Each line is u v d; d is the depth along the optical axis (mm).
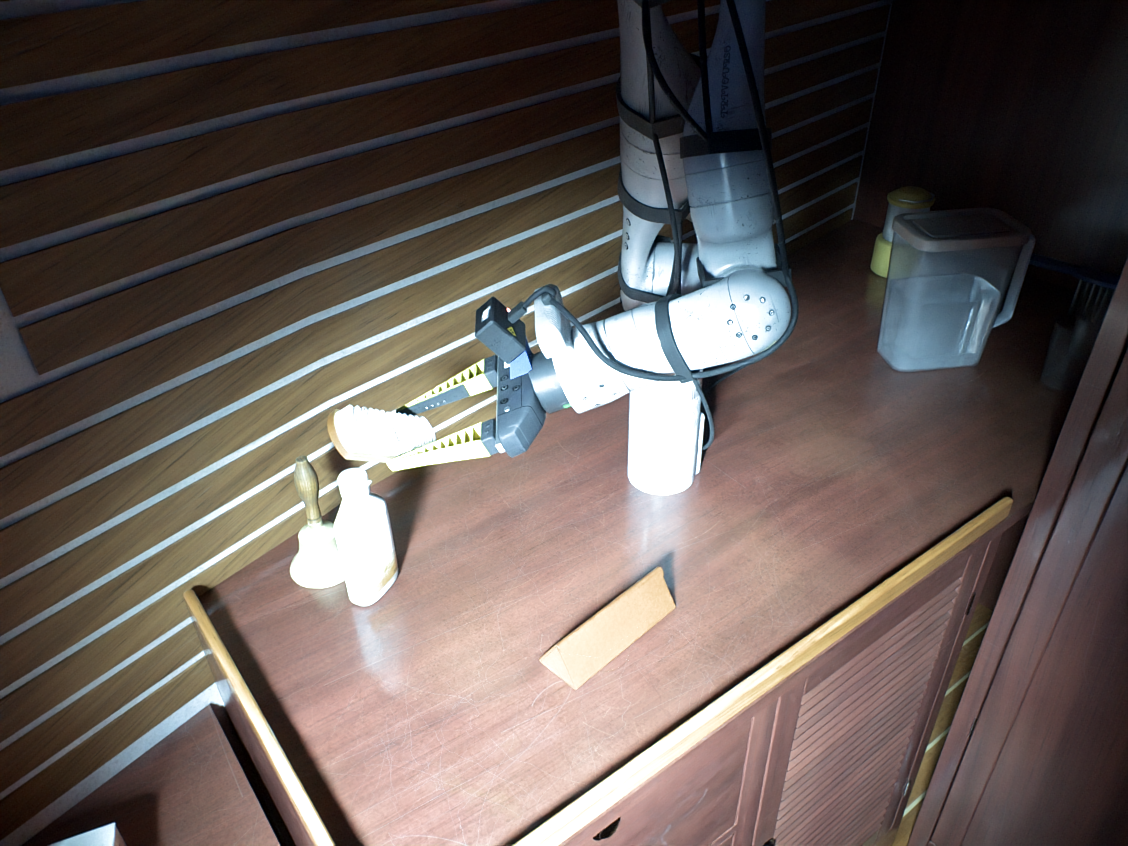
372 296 1052
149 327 842
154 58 762
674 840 935
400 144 992
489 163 1105
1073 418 1020
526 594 994
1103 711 1138
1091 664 1127
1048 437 1229
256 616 975
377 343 1081
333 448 1096
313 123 905
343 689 888
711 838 1001
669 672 897
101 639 920
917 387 1346
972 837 1421
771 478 1164
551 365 760
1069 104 1510
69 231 758
